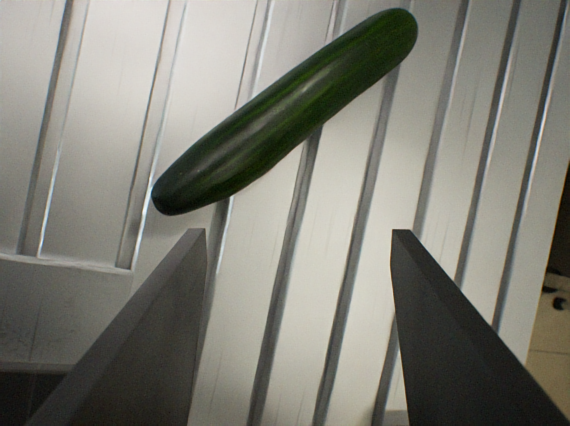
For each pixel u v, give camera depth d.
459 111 0.315
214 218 0.268
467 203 0.325
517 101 0.334
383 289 0.304
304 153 0.286
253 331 0.271
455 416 0.063
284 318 0.278
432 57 0.302
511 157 0.337
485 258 0.337
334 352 0.300
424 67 0.300
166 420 0.076
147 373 0.067
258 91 0.259
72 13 0.230
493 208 0.335
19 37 0.212
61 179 0.225
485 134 0.337
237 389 0.271
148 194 0.242
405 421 0.322
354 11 0.277
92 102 0.227
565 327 1.713
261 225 0.267
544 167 0.351
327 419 0.297
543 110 0.348
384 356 0.310
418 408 0.083
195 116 0.247
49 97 0.220
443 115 0.314
